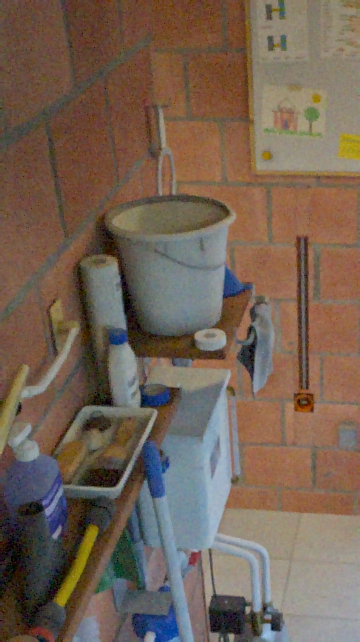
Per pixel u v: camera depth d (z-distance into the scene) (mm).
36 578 1219
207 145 3045
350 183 3055
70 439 1563
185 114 2999
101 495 1435
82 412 1618
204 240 1623
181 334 1731
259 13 2792
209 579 3522
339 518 3814
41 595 1230
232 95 2946
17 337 1361
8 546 1355
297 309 3343
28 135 1361
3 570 1266
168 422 1655
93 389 1710
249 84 2908
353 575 3521
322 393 3520
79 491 1435
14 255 1337
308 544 3680
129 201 1741
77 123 1551
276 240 3200
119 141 1768
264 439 3671
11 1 1278
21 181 1346
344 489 3757
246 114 2974
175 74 2933
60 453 1485
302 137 2981
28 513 1226
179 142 3052
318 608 3377
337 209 3109
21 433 1249
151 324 1728
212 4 2804
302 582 3495
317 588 3465
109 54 1687
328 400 3535
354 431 3526
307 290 3318
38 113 1395
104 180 1701
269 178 3080
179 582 1651
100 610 1829
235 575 3537
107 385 1675
